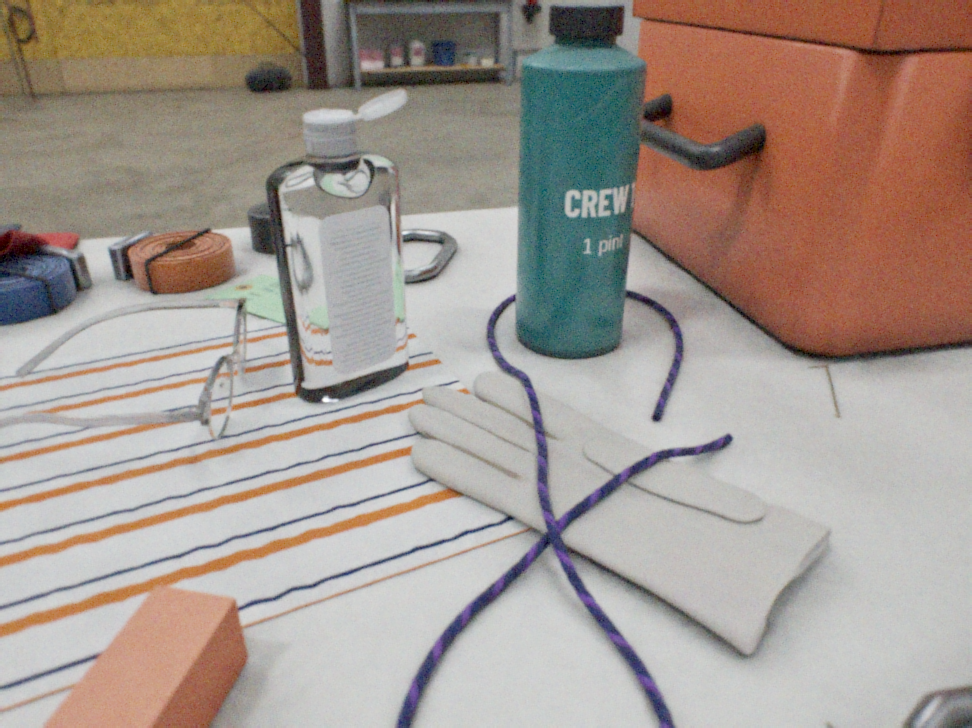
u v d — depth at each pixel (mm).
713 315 549
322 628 288
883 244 443
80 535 334
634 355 492
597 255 453
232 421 418
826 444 400
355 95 7629
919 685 265
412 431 409
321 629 287
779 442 401
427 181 4525
